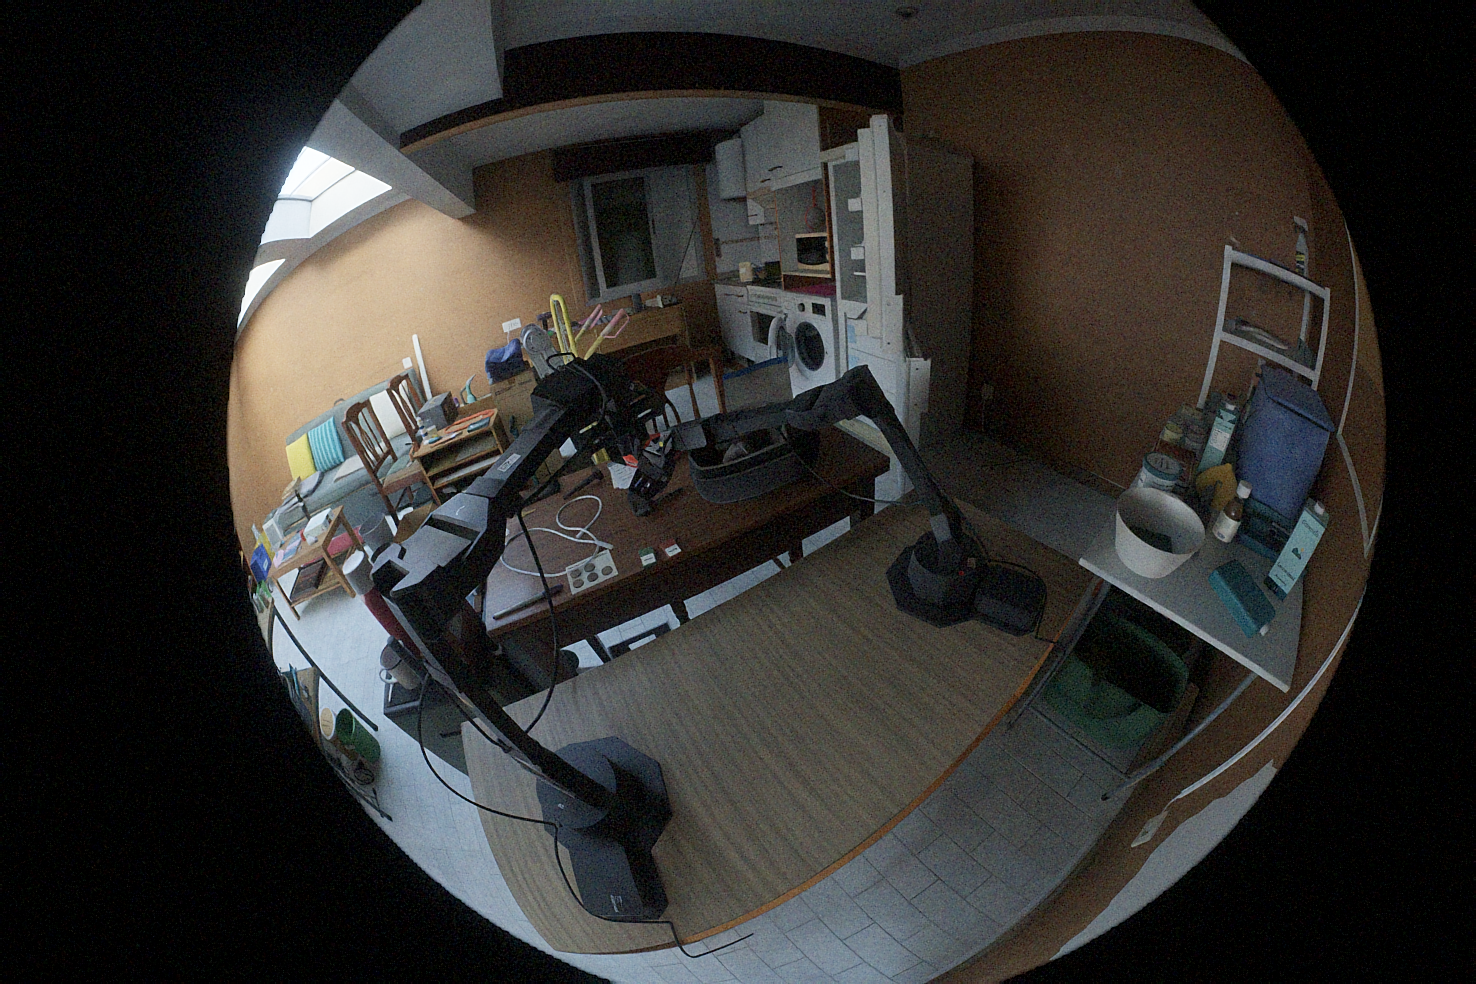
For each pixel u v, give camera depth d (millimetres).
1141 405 1514
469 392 2692
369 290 1925
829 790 399
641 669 577
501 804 310
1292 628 282
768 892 269
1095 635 972
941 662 561
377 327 2090
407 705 425
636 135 2841
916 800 689
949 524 602
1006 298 1992
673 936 190
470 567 229
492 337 2829
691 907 239
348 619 1094
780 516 807
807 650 610
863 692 532
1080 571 670
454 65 537
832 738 469
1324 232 328
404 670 452
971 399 2454
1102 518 1641
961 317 2106
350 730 499
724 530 749
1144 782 562
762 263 3780
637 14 998
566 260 2984
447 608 201
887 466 940
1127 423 1605
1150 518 597
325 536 1114
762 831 348
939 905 476
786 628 653
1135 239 1272
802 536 889
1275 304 786
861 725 484
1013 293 1943
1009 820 657
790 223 2633
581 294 3171
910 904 496
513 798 328
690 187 3393
